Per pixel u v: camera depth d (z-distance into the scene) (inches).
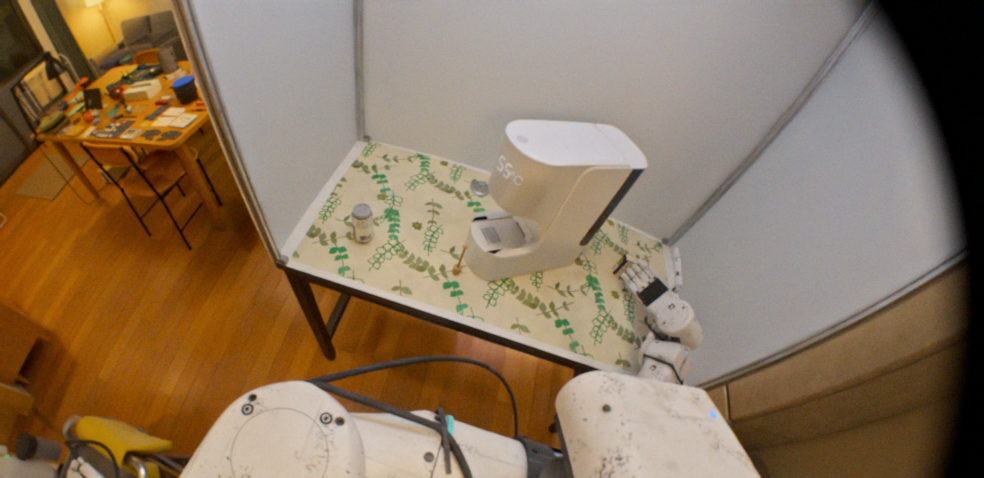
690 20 16.25
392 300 29.97
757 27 13.36
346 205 34.87
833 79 11.33
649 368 22.35
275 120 22.80
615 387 6.12
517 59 26.19
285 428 7.46
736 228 24.79
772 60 14.57
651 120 25.63
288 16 18.17
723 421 5.60
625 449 4.84
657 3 16.55
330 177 36.92
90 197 75.23
